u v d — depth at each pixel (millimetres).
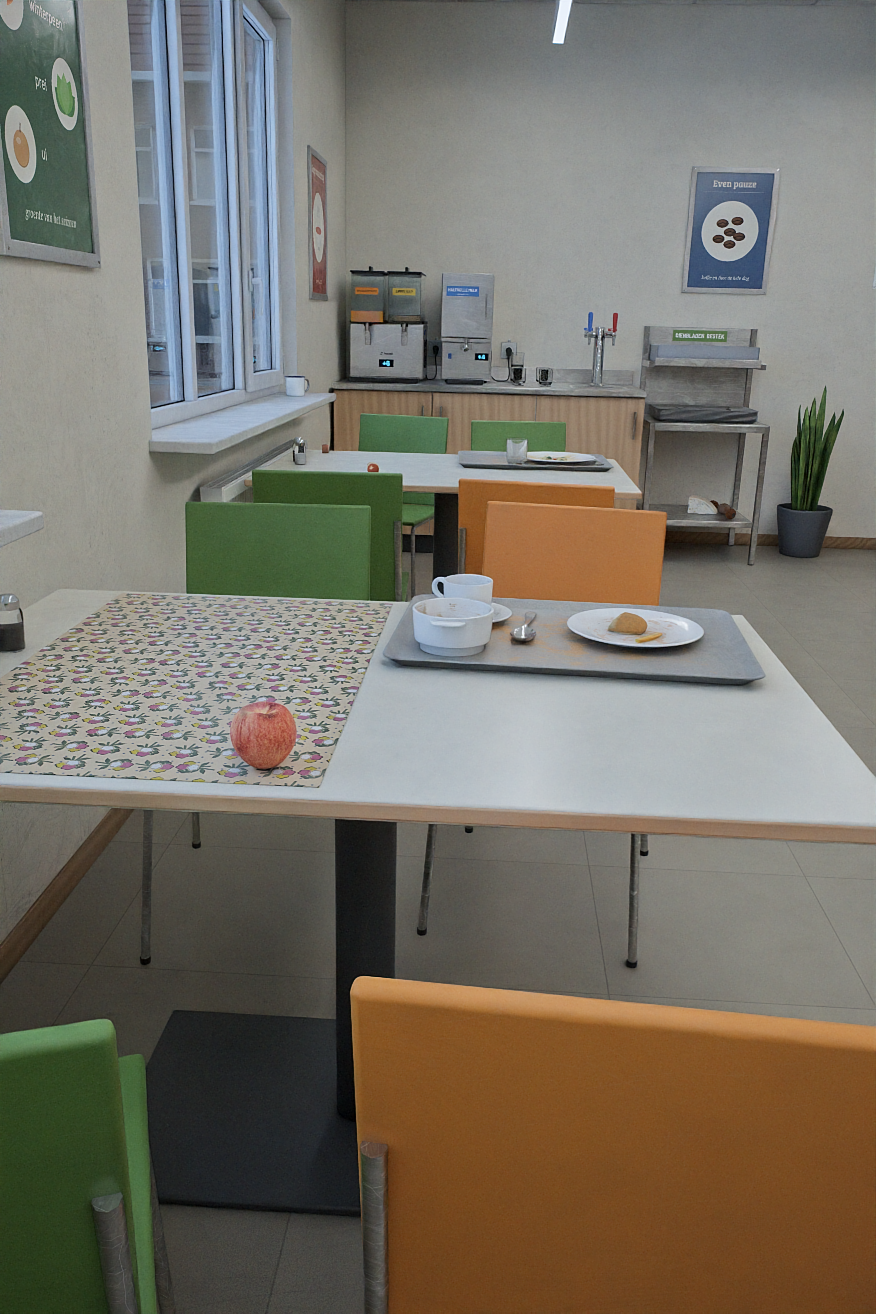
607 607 1770
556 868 2444
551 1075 625
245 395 3997
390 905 1532
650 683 1437
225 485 3118
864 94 5460
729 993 1998
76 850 2329
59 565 2175
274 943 2122
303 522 2240
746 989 2012
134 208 2525
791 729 1283
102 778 1099
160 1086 1694
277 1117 1634
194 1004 1927
